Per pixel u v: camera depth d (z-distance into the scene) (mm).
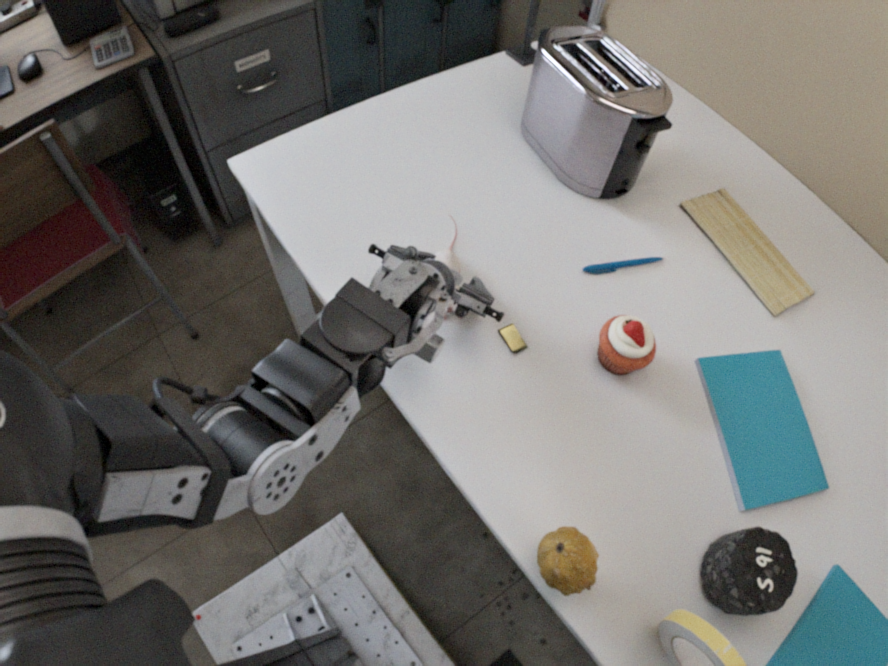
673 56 977
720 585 485
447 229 753
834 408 647
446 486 1344
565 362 658
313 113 1583
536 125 812
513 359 655
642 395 641
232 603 755
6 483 163
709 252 770
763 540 491
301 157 812
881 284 774
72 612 148
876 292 763
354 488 1325
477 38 2042
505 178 814
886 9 586
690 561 540
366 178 795
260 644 728
